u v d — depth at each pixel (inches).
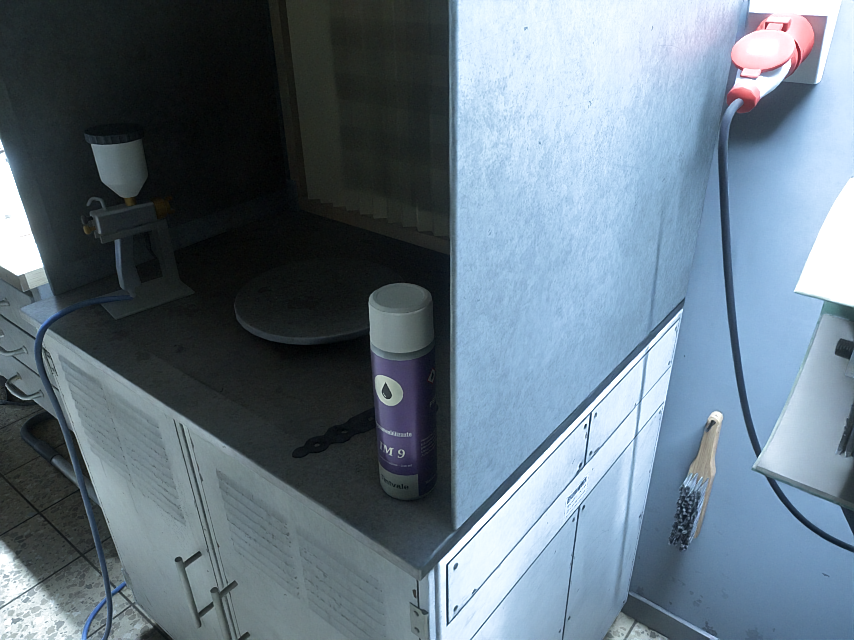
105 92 45.66
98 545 52.34
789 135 38.99
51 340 45.77
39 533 73.72
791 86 37.94
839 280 21.53
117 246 44.08
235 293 46.99
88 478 81.13
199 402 35.99
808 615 51.33
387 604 30.37
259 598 40.50
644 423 46.58
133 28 45.84
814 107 37.64
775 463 28.80
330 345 40.75
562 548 40.16
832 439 29.86
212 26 50.32
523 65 21.30
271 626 41.15
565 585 43.10
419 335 25.51
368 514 28.77
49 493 79.05
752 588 53.61
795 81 36.85
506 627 36.43
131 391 40.02
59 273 46.90
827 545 47.97
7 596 66.67
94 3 43.44
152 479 43.71
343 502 29.41
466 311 23.11
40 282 53.72
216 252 53.22
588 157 26.99
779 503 49.03
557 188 25.68
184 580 43.41
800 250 41.14
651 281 38.25
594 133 26.76
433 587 28.00
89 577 68.47
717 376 48.06
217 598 40.76
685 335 48.35
